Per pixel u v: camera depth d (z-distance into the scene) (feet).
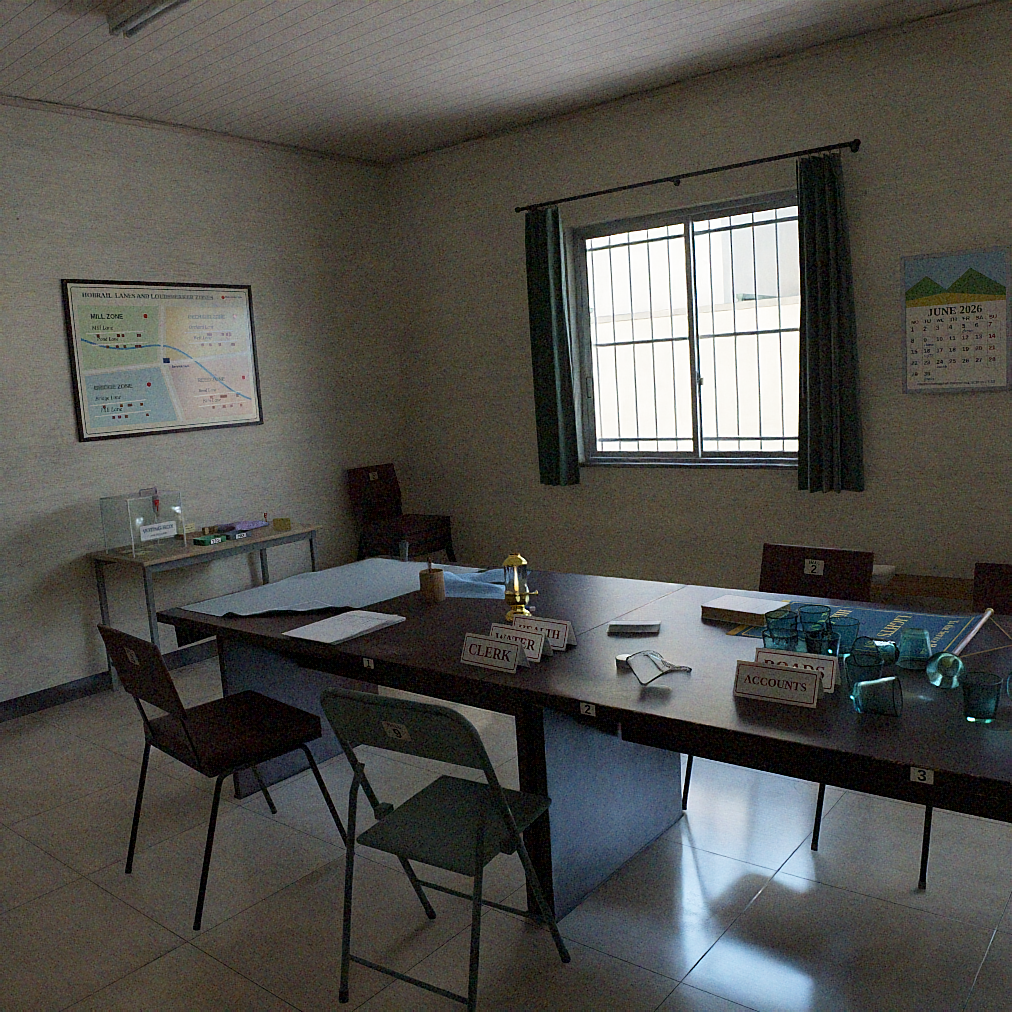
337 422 19.483
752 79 14.911
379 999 7.177
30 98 14.074
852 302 14.114
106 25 11.586
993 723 5.768
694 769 11.079
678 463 16.878
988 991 6.713
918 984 6.877
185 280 16.523
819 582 10.305
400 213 20.237
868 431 14.596
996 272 13.062
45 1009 7.186
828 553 10.274
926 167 13.463
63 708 14.714
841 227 13.919
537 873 8.161
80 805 11.038
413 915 8.347
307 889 8.893
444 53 13.647
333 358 19.334
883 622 8.181
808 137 14.491
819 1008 6.715
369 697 6.684
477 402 19.628
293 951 7.879
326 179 18.995
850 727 5.895
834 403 14.384
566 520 18.608
